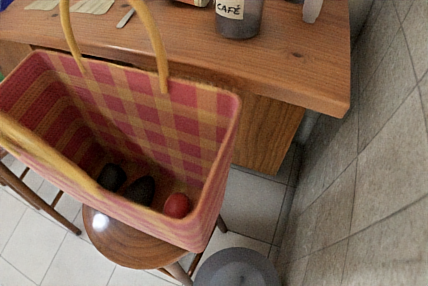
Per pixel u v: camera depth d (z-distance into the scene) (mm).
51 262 1081
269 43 474
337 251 490
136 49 467
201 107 349
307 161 1196
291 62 443
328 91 405
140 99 386
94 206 483
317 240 651
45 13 581
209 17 526
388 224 334
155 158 544
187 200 538
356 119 640
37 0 635
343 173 626
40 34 522
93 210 567
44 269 1058
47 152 176
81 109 490
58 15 567
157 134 455
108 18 539
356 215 463
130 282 1054
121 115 448
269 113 902
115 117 462
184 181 590
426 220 248
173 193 547
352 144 620
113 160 634
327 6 570
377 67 562
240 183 1331
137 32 500
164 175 606
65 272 1060
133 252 517
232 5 413
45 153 175
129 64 1131
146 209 230
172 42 476
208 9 546
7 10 626
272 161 1161
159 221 256
